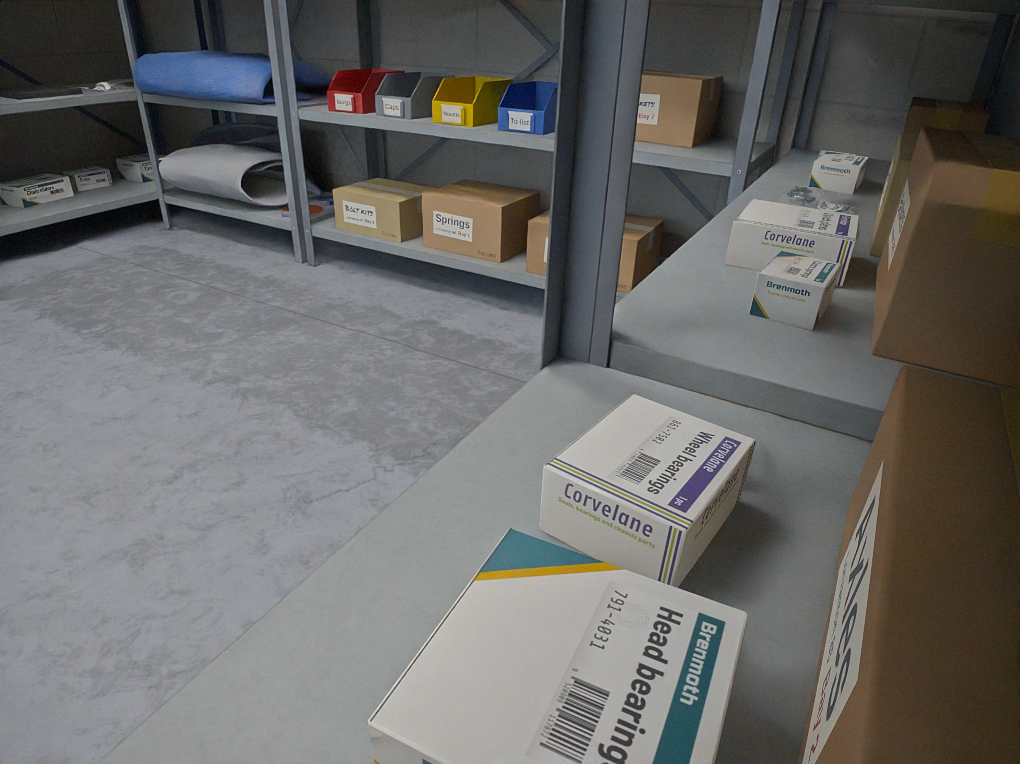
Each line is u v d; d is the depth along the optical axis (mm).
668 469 374
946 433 307
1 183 2438
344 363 1729
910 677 187
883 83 1669
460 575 363
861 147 1758
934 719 175
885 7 1596
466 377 1688
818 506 427
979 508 258
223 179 2373
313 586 351
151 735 272
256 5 2548
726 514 406
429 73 2117
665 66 1917
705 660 261
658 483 362
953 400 336
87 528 1143
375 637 324
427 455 1383
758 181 1355
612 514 354
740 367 599
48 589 1017
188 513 1192
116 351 1739
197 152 2460
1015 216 527
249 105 2196
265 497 1242
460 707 239
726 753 277
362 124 2000
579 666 257
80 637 942
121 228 2716
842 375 594
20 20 2469
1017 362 573
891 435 322
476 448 470
